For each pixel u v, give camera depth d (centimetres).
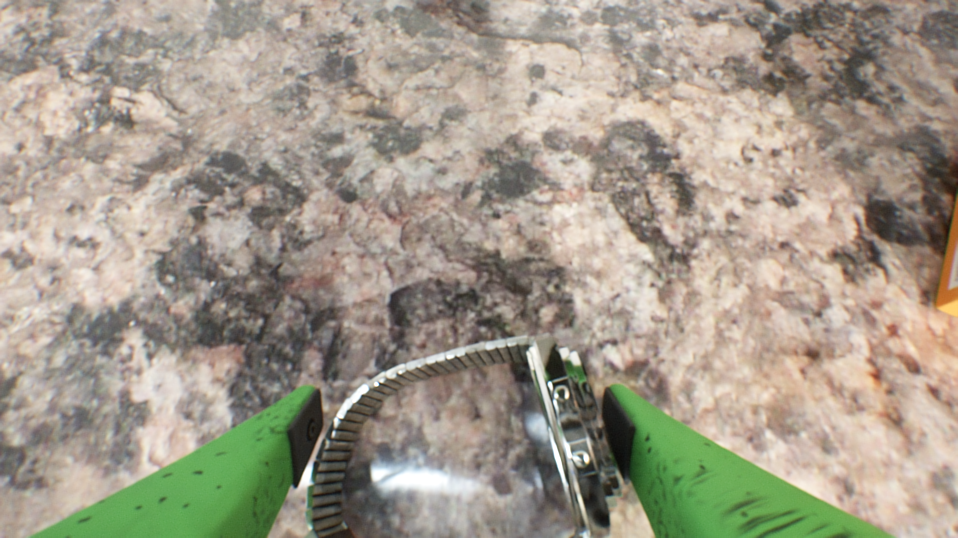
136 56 17.2
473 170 14.8
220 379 12.5
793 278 13.1
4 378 12.7
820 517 6.8
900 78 15.7
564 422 9.2
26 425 12.2
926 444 11.4
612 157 14.8
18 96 16.6
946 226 13.6
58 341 13.0
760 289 13.0
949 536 10.6
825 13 16.9
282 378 12.5
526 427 11.8
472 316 13.0
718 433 11.6
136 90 16.5
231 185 14.9
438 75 16.4
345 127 15.6
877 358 12.2
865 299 12.8
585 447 8.9
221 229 14.3
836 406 11.8
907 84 15.6
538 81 16.1
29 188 15.1
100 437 12.0
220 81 16.6
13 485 11.6
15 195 15.0
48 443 12.0
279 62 16.8
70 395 12.5
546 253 13.6
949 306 12.2
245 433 8.8
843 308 12.7
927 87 15.5
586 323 12.8
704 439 8.8
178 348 12.9
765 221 13.8
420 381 12.3
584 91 15.9
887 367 12.1
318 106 16.0
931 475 11.1
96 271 13.8
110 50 17.3
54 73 17.0
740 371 12.2
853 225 13.7
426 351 12.6
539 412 11.9
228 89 16.4
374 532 11.0
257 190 14.8
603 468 8.9
